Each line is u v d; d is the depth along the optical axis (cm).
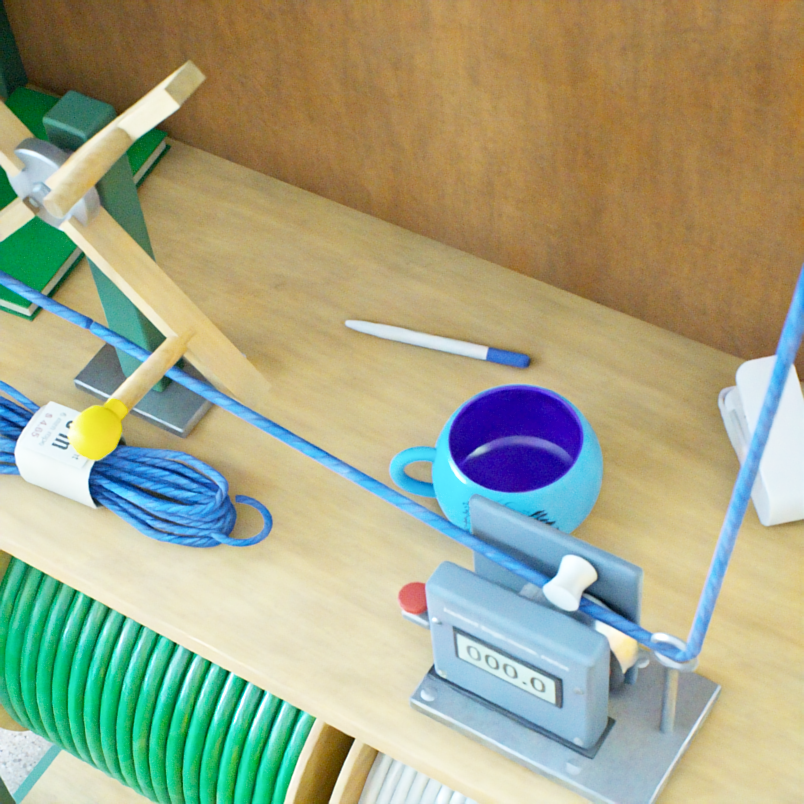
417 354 126.4
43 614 162.6
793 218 109.3
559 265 126.0
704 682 107.5
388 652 113.2
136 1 131.5
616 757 105.5
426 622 106.0
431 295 129.3
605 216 119.2
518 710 107.1
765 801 104.0
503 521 101.8
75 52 141.2
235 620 116.1
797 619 110.3
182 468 119.0
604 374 123.1
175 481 118.4
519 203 123.4
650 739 105.9
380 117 125.2
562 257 125.1
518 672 102.7
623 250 120.8
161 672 157.0
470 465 119.4
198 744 155.9
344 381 126.0
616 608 101.8
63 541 121.7
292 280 132.1
